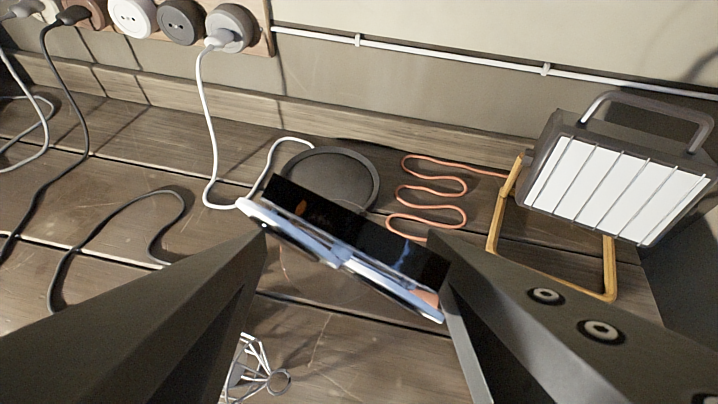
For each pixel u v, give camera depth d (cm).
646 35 47.3
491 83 57.0
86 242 51.7
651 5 44.7
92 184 59.0
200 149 66.1
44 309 44.9
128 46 66.2
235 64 64.3
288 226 6.8
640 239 44.4
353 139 69.4
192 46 63.3
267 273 50.2
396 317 47.1
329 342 44.4
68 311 5.1
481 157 66.2
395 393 41.1
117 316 5.1
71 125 68.3
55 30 66.9
